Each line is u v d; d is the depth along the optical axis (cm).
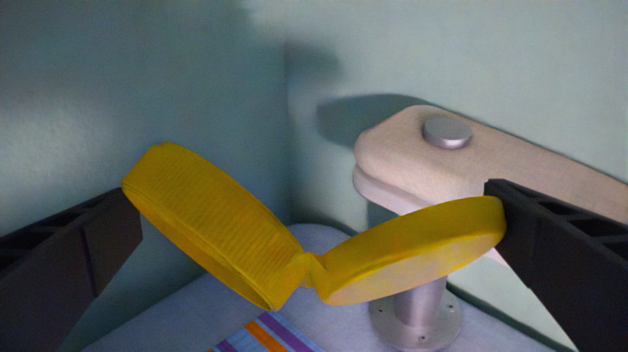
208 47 35.0
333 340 32.1
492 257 21.8
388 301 34.3
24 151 27.0
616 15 21.0
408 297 30.8
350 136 40.1
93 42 27.9
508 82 27.8
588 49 23.1
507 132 29.3
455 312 33.1
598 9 21.6
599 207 19.7
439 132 24.6
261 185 46.1
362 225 44.0
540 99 26.7
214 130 38.9
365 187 25.9
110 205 8.9
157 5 30.3
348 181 42.8
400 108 35.0
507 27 26.2
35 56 25.3
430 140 24.7
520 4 24.9
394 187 24.8
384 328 32.2
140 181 7.8
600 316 5.5
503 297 35.2
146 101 32.9
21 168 27.3
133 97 31.9
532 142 28.3
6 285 5.2
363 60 35.5
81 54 27.6
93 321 36.4
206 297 35.6
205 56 35.2
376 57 34.4
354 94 37.7
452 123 25.5
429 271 9.2
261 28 38.2
